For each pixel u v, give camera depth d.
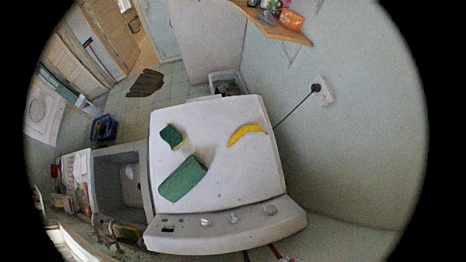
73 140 0.758
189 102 0.543
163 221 0.353
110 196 0.513
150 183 0.464
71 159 0.413
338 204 0.305
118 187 0.624
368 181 0.180
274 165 0.461
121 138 1.405
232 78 1.705
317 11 0.194
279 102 0.755
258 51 0.849
